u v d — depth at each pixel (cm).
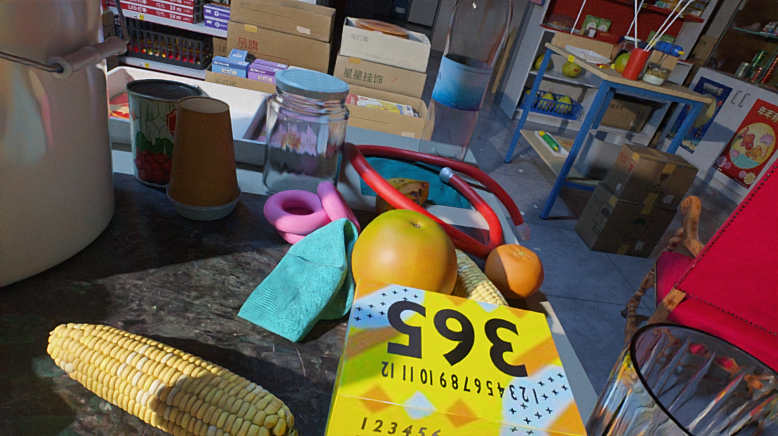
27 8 28.2
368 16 664.3
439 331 26.2
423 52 190.1
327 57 188.4
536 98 400.2
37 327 33.1
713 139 364.2
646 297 198.0
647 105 420.8
